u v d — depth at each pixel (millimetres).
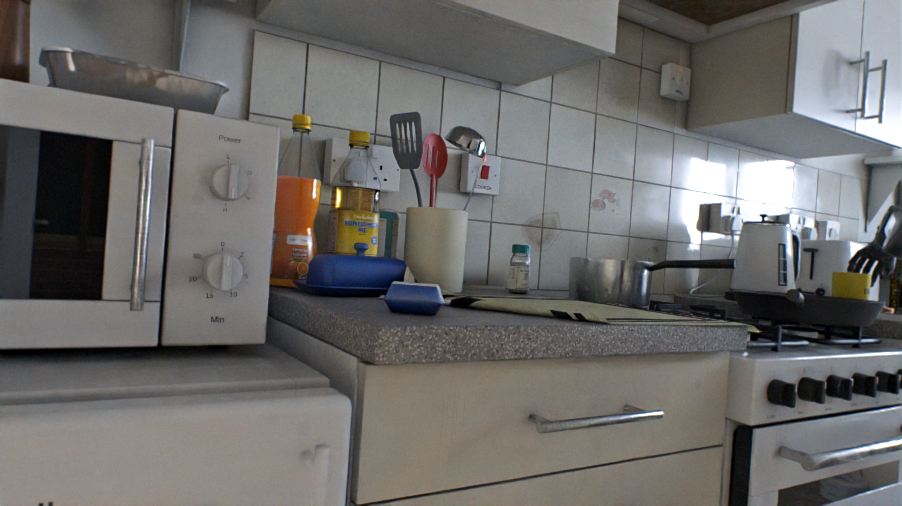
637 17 1554
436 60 1256
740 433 938
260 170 693
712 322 880
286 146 1132
